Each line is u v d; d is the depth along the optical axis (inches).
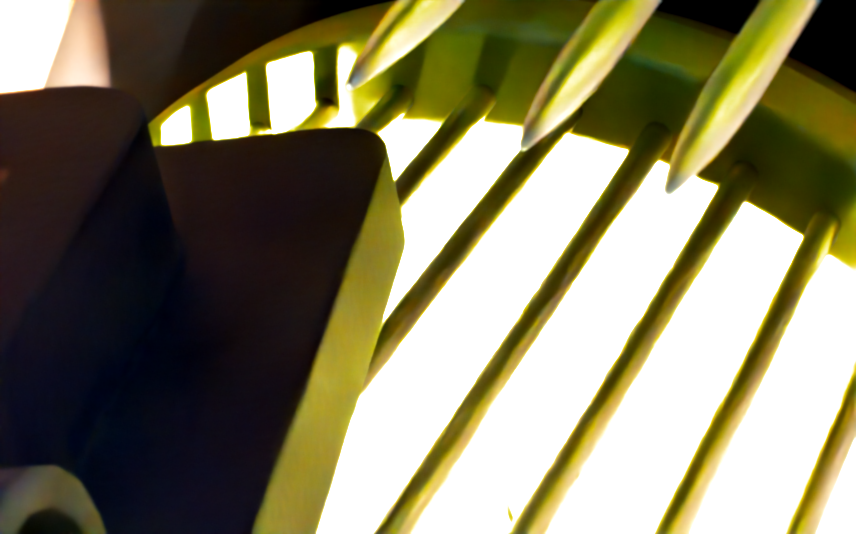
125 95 3.61
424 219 5.34
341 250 3.55
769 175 4.55
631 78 4.57
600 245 4.22
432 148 4.49
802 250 4.40
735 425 3.90
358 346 3.52
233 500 2.92
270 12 5.56
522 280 5.31
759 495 5.34
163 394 3.22
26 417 2.90
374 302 3.66
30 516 2.46
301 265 3.53
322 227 3.64
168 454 3.06
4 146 3.51
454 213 5.29
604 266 5.18
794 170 4.52
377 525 3.45
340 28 4.89
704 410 5.28
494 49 4.68
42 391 2.96
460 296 5.42
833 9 4.89
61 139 3.49
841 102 4.63
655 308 4.06
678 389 5.28
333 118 4.92
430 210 5.31
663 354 5.24
